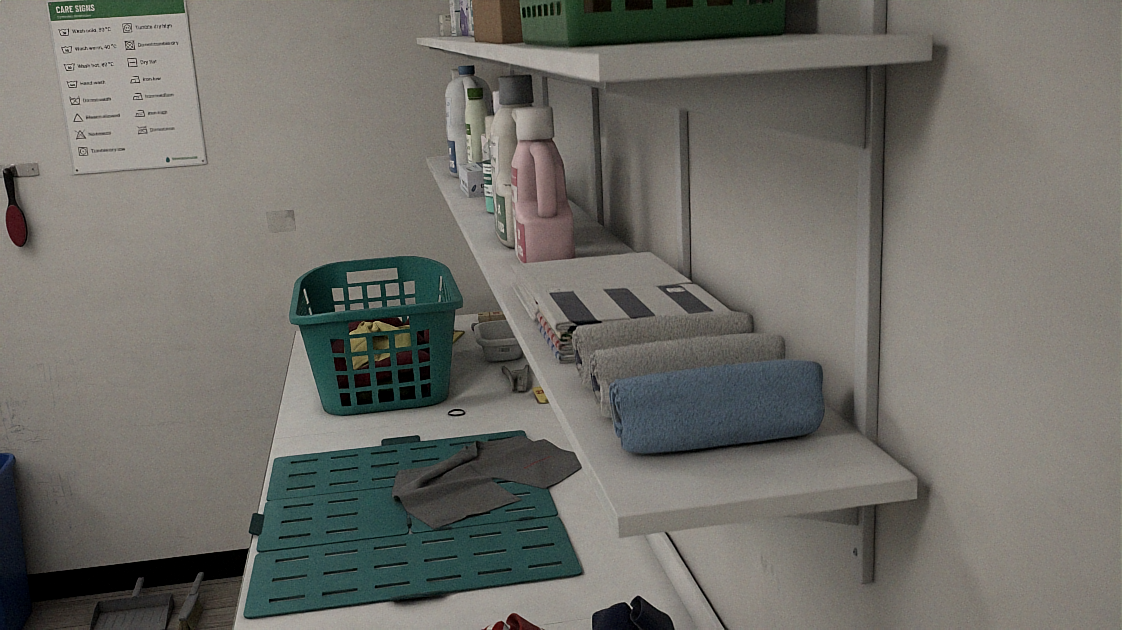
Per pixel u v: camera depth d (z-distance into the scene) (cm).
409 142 360.2
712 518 91.4
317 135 354.7
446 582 189.7
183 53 341.1
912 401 96.7
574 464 238.1
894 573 103.6
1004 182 79.2
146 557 380.1
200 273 359.2
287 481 236.7
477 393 288.3
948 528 92.4
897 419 100.0
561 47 107.6
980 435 85.9
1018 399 80.1
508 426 263.4
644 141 182.6
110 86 339.9
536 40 122.6
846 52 83.4
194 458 374.3
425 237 368.9
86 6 333.0
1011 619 83.8
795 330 123.0
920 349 94.3
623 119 196.0
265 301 365.1
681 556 184.8
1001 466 83.2
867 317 101.1
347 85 352.4
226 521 381.8
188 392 368.3
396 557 199.9
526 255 179.8
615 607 166.1
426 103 358.0
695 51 81.4
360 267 322.6
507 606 182.0
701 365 110.1
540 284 151.9
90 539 375.2
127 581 380.8
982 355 84.4
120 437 368.2
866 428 104.0
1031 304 77.3
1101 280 69.4
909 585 100.7
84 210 348.1
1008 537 83.2
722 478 96.1
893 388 100.2
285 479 237.8
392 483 232.8
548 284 151.6
